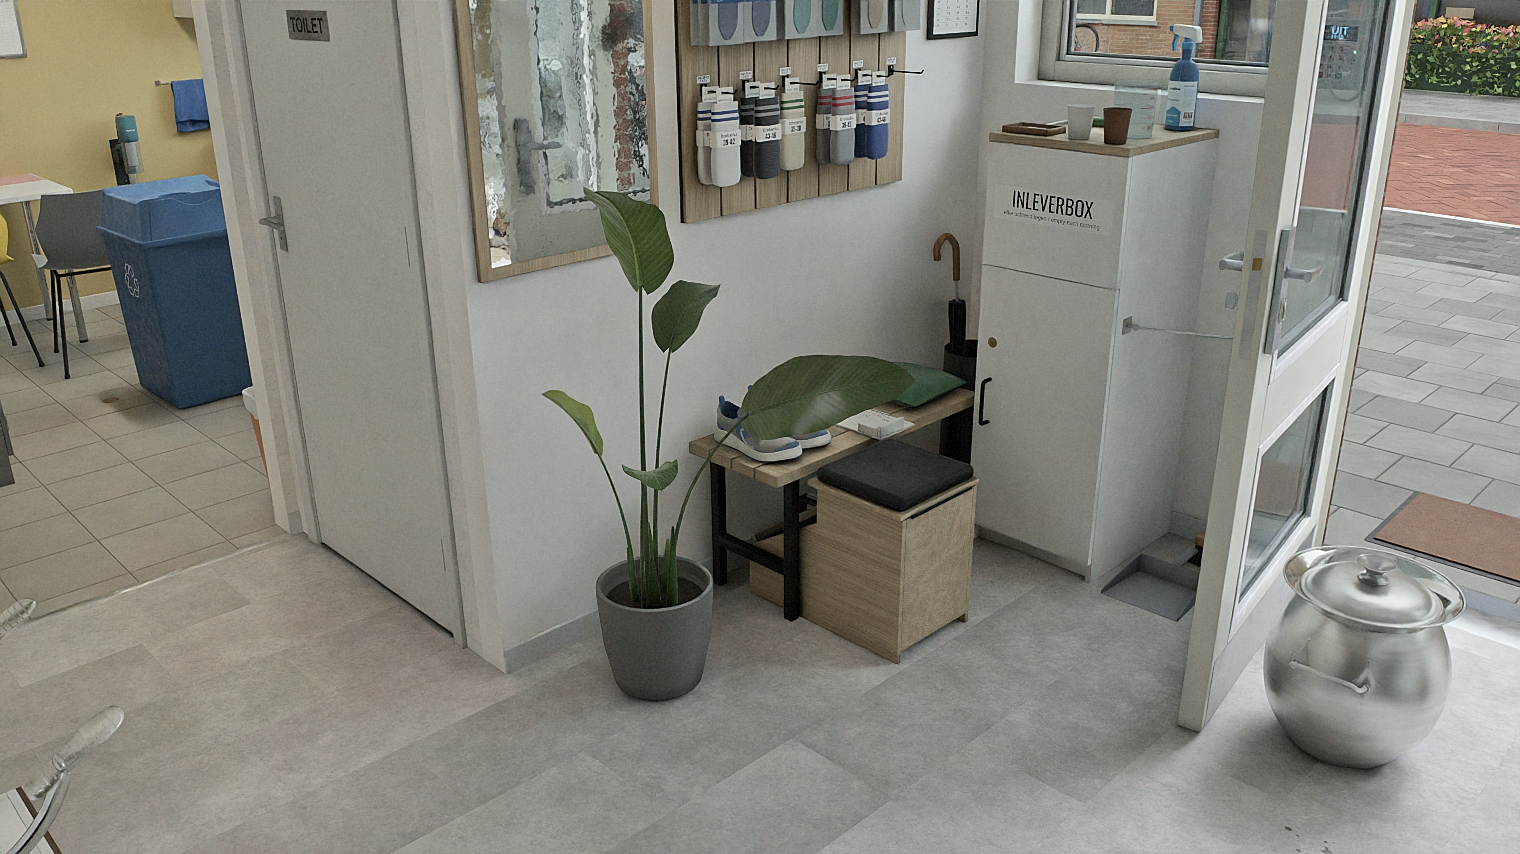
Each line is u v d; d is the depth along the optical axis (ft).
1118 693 9.457
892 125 11.387
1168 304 10.800
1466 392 15.831
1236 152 10.599
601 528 10.187
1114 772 8.535
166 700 9.497
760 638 10.311
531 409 9.347
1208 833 7.911
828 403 7.997
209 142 21.351
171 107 20.738
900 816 8.137
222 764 8.726
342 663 10.000
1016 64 11.985
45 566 11.660
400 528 10.592
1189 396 11.569
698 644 9.336
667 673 9.276
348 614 10.757
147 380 16.307
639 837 7.973
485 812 8.221
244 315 11.608
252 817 8.174
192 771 8.648
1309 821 7.994
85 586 11.275
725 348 10.679
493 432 9.149
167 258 15.054
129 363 17.702
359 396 10.483
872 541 9.723
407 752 8.858
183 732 9.095
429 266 8.954
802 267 11.115
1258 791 8.301
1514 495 12.779
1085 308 10.313
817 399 8.055
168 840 7.951
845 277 11.581
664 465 8.334
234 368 16.112
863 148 10.976
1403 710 7.983
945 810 8.187
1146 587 11.022
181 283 15.275
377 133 9.013
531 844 7.916
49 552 11.943
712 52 9.607
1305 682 8.244
